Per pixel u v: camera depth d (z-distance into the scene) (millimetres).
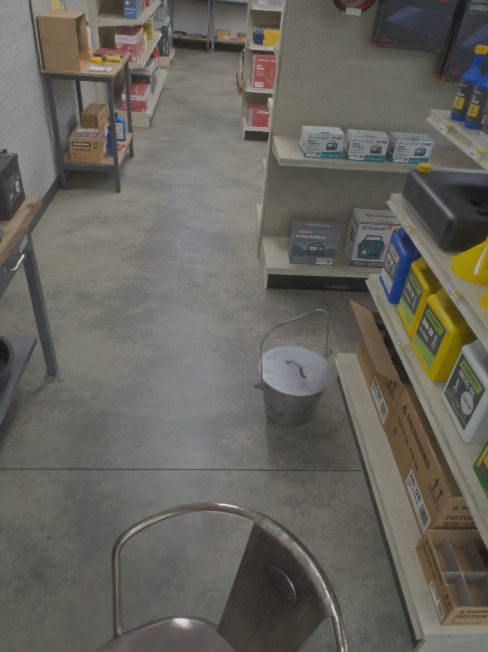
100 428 2090
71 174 4252
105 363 2410
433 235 1558
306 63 2696
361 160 2633
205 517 1803
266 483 1938
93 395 2236
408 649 1508
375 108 2801
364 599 1616
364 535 1795
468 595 1421
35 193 3446
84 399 2213
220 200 4061
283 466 2009
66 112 4144
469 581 1500
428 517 1582
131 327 2648
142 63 5113
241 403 2268
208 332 2665
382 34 2466
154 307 2808
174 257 3270
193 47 9937
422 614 1433
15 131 3052
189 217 3764
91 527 1739
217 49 9971
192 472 1952
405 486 1765
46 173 3671
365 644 1509
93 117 4096
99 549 1679
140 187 4145
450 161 2743
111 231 3489
